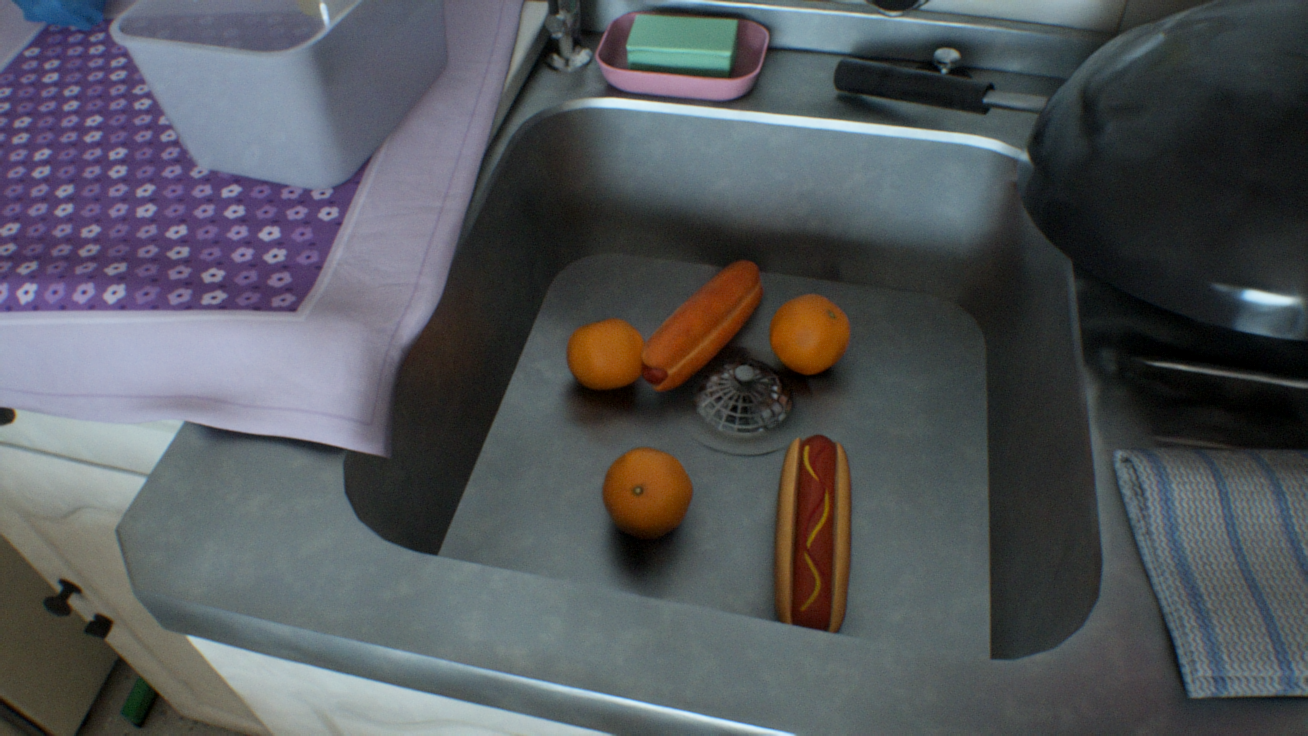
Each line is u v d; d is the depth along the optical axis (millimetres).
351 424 494
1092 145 498
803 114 686
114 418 544
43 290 536
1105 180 486
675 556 615
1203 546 421
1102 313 542
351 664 437
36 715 1130
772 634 418
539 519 638
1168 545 423
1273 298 428
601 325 681
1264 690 383
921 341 734
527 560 617
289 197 593
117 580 887
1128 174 474
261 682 547
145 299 526
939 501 636
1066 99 539
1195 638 390
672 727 403
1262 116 436
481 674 409
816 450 630
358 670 441
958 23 693
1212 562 416
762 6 719
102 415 550
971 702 394
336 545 456
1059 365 555
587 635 421
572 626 424
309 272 545
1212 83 458
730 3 723
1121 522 449
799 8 714
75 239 574
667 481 592
